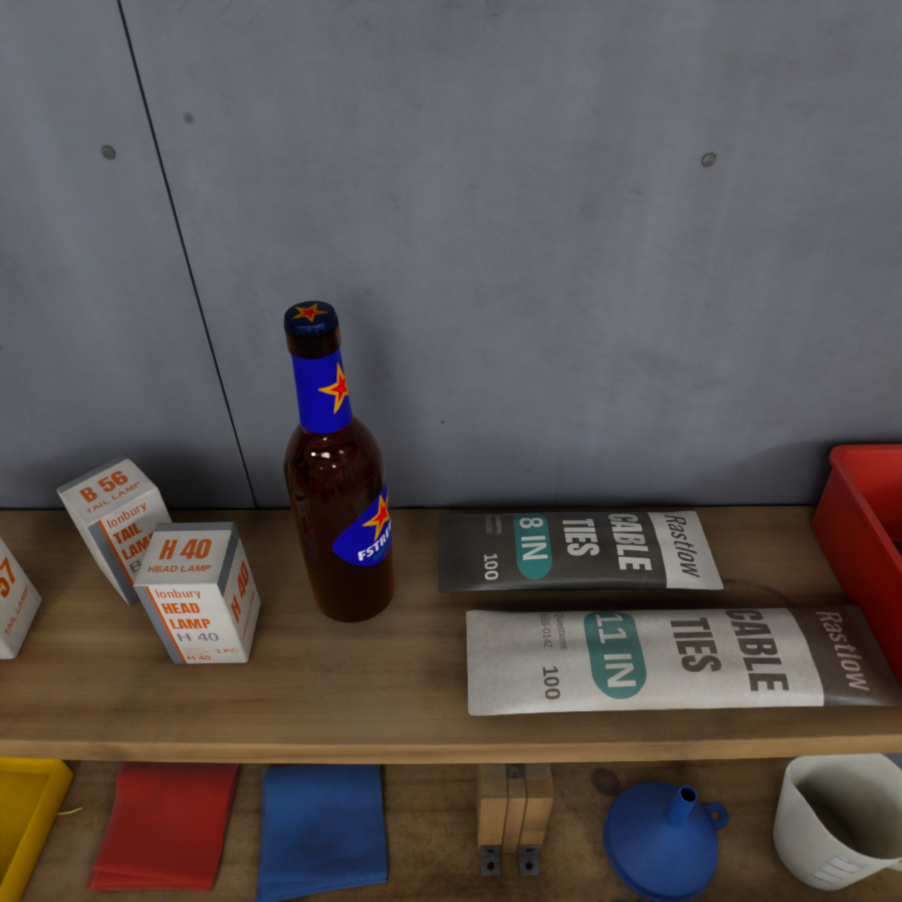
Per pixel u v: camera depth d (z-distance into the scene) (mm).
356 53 333
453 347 449
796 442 506
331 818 750
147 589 385
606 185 378
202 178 374
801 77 339
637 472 526
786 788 670
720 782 787
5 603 433
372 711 415
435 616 468
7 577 437
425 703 419
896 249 402
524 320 436
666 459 517
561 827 752
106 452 510
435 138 361
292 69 337
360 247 402
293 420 490
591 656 413
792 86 342
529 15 322
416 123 355
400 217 390
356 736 403
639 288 421
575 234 397
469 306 429
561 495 543
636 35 327
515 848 720
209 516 539
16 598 446
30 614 461
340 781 769
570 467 522
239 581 426
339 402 360
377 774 782
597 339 445
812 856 660
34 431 496
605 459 517
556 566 469
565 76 340
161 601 393
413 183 377
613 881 710
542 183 377
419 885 709
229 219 390
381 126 356
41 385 468
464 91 345
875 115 351
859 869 625
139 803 757
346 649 448
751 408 484
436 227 394
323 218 390
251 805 771
